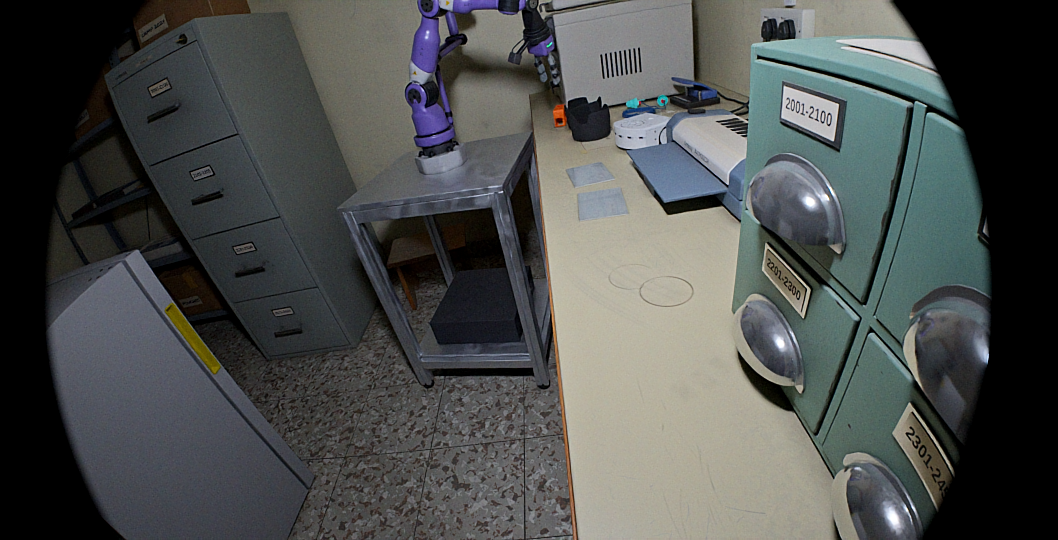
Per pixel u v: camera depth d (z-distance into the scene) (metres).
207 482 0.864
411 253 1.826
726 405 0.325
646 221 0.605
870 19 0.575
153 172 1.318
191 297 2.057
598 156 0.890
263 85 1.372
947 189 0.135
